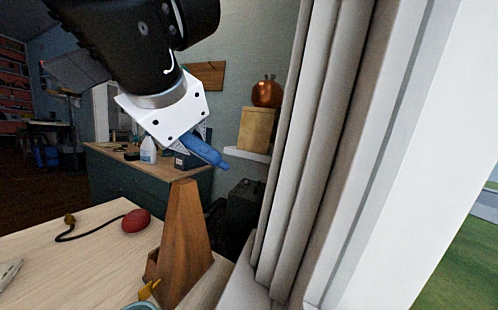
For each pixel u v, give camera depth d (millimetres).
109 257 254
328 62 128
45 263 221
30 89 2880
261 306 179
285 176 170
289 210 174
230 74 890
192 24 94
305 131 154
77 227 304
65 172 1761
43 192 1290
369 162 95
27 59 2707
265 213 211
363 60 115
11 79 2671
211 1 97
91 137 1878
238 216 626
